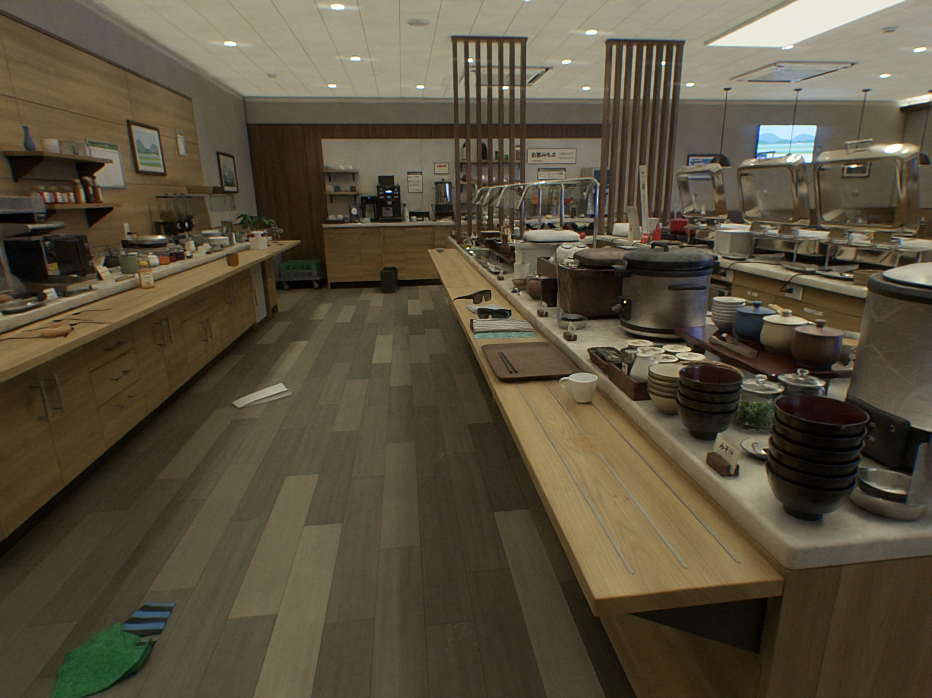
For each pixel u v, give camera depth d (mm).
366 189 8061
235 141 7072
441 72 6230
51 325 2107
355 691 1451
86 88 3736
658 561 786
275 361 4387
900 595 785
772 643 784
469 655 1559
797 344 1235
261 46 5048
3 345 1824
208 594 1815
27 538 2132
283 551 2030
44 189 3045
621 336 1818
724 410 1004
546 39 4961
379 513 2263
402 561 1964
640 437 1184
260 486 2490
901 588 782
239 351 4689
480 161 5128
